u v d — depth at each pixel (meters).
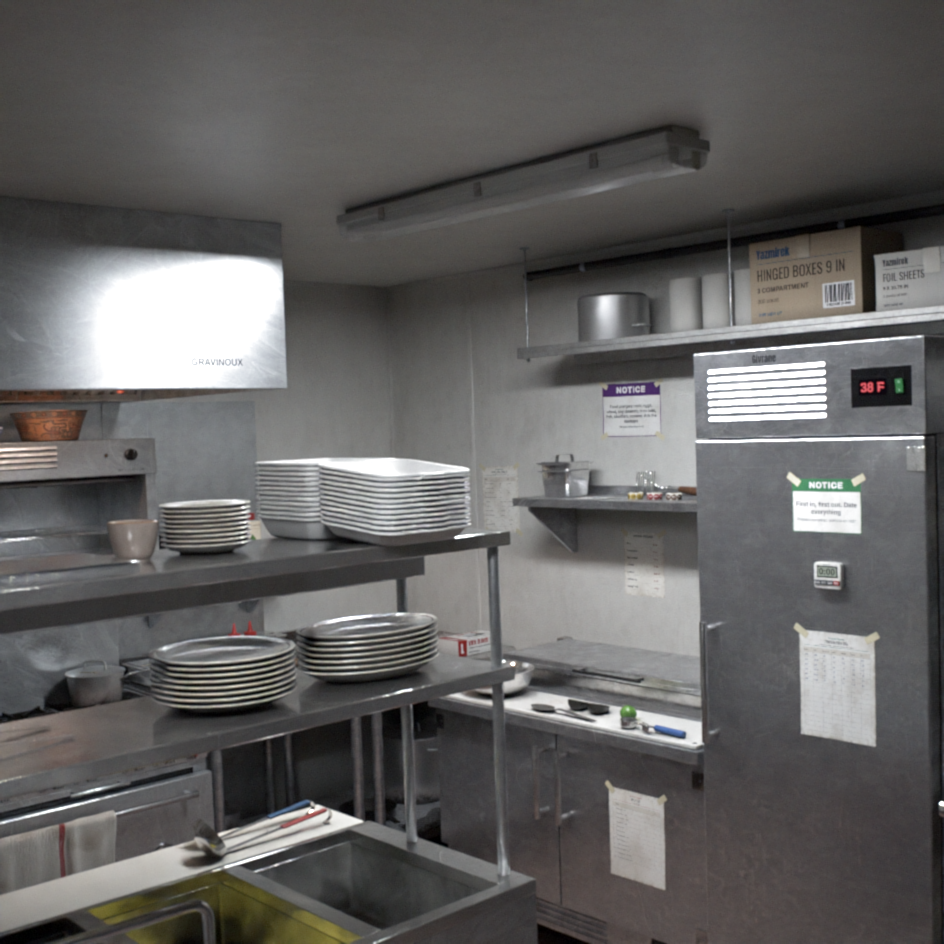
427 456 5.365
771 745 3.242
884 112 2.619
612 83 2.333
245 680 2.095
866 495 2.997
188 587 2.079
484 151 2.876
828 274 3.571
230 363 3.639
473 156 2.925
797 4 1.911
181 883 2.509
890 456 2.944
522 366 4.899
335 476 2.293
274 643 2.276
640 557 4.492
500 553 5.052
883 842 3.008
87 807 3.722
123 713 2.155
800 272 3.642
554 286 4.745
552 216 3.809
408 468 2.453
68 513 4.396
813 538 3.115
